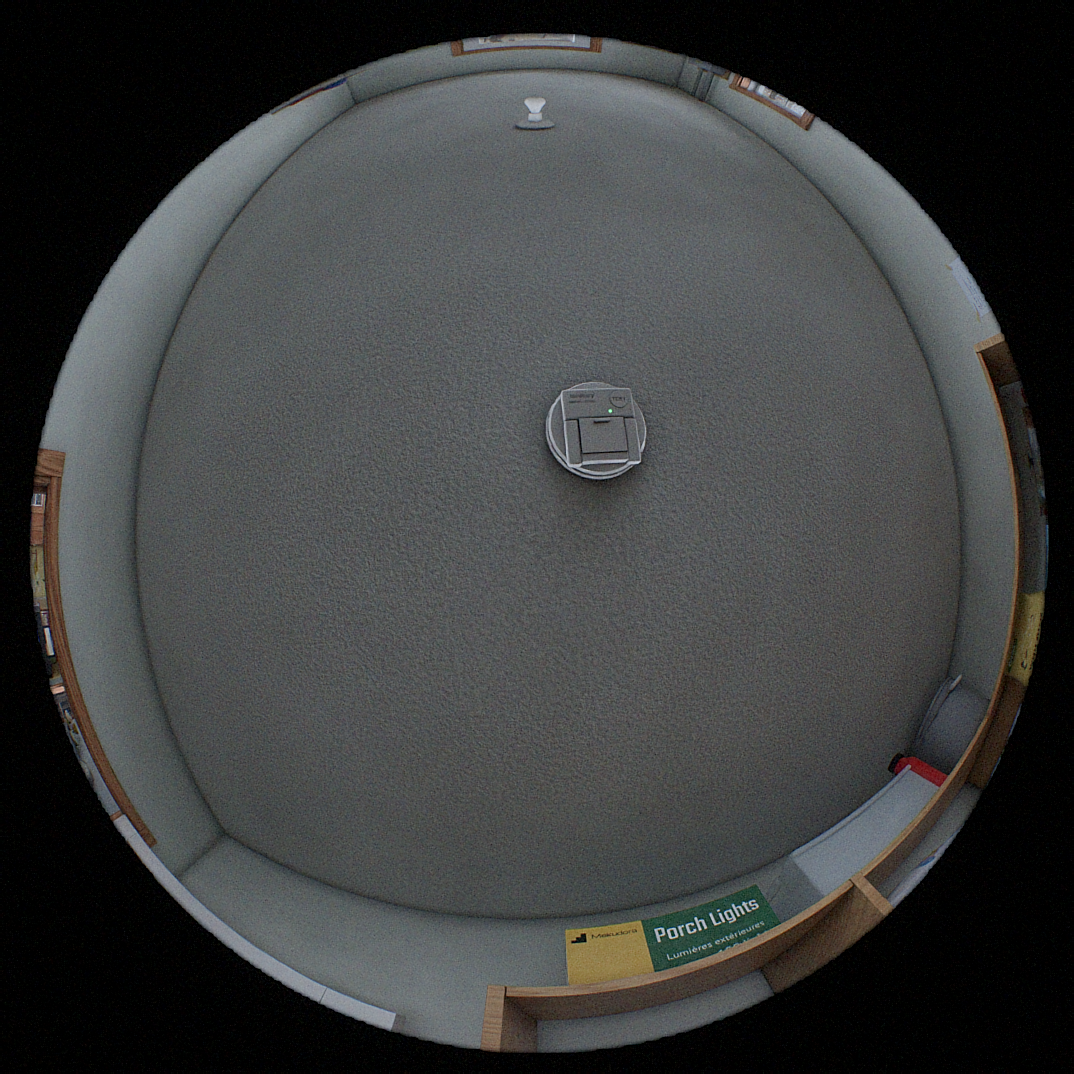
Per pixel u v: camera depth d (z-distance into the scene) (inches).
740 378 18.10
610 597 18.10
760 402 18.10
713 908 9.73
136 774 8.62
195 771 18.10
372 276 18.10
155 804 9.02
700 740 18.10
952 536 18.10
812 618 18.10
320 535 18.10
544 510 18.10
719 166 18.10
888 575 18.10
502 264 18.10
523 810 18.10
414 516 18.10
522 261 18.10
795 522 18.10
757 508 18.10
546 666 18.10
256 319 18.10
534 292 18.10
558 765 18.10
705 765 18.10
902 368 18.10
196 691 18.10
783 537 18.10
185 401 18.10
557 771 18.10
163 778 13.02
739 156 18.10
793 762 18.10
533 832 18.10
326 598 18.10
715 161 18.10
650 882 18.10
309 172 18.10
